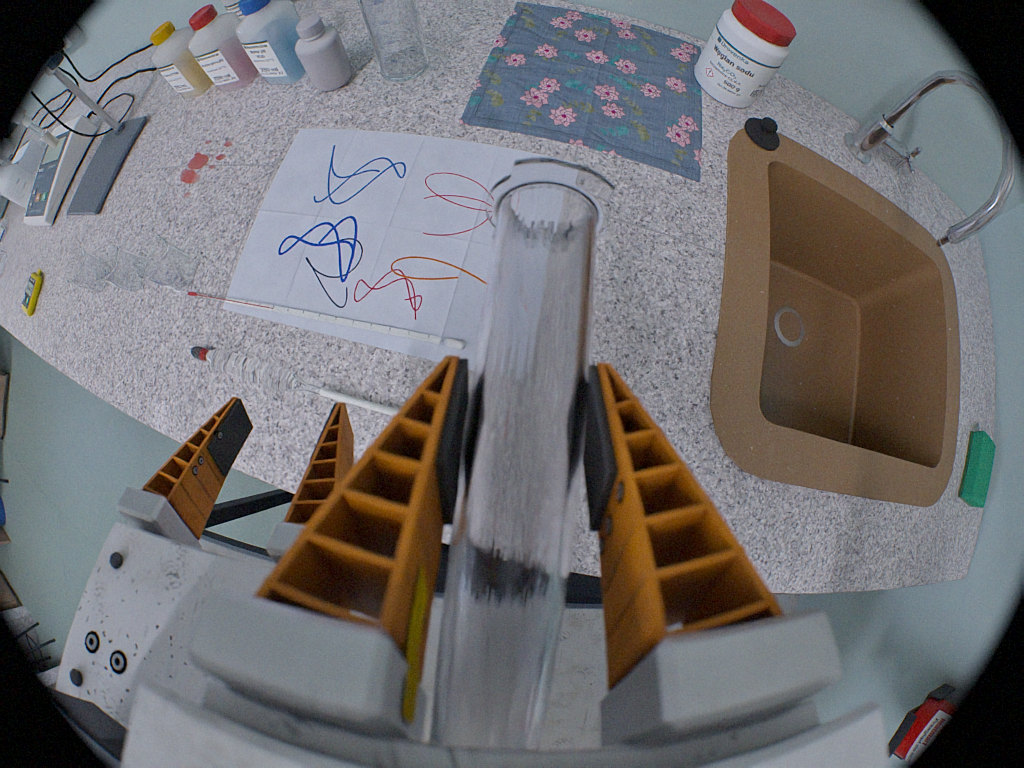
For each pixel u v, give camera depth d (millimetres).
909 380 413
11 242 369
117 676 54
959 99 200
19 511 1099
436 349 340
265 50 308
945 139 285
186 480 126
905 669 345
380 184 357
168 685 60
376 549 67
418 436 75
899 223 357
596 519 77
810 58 332
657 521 57
